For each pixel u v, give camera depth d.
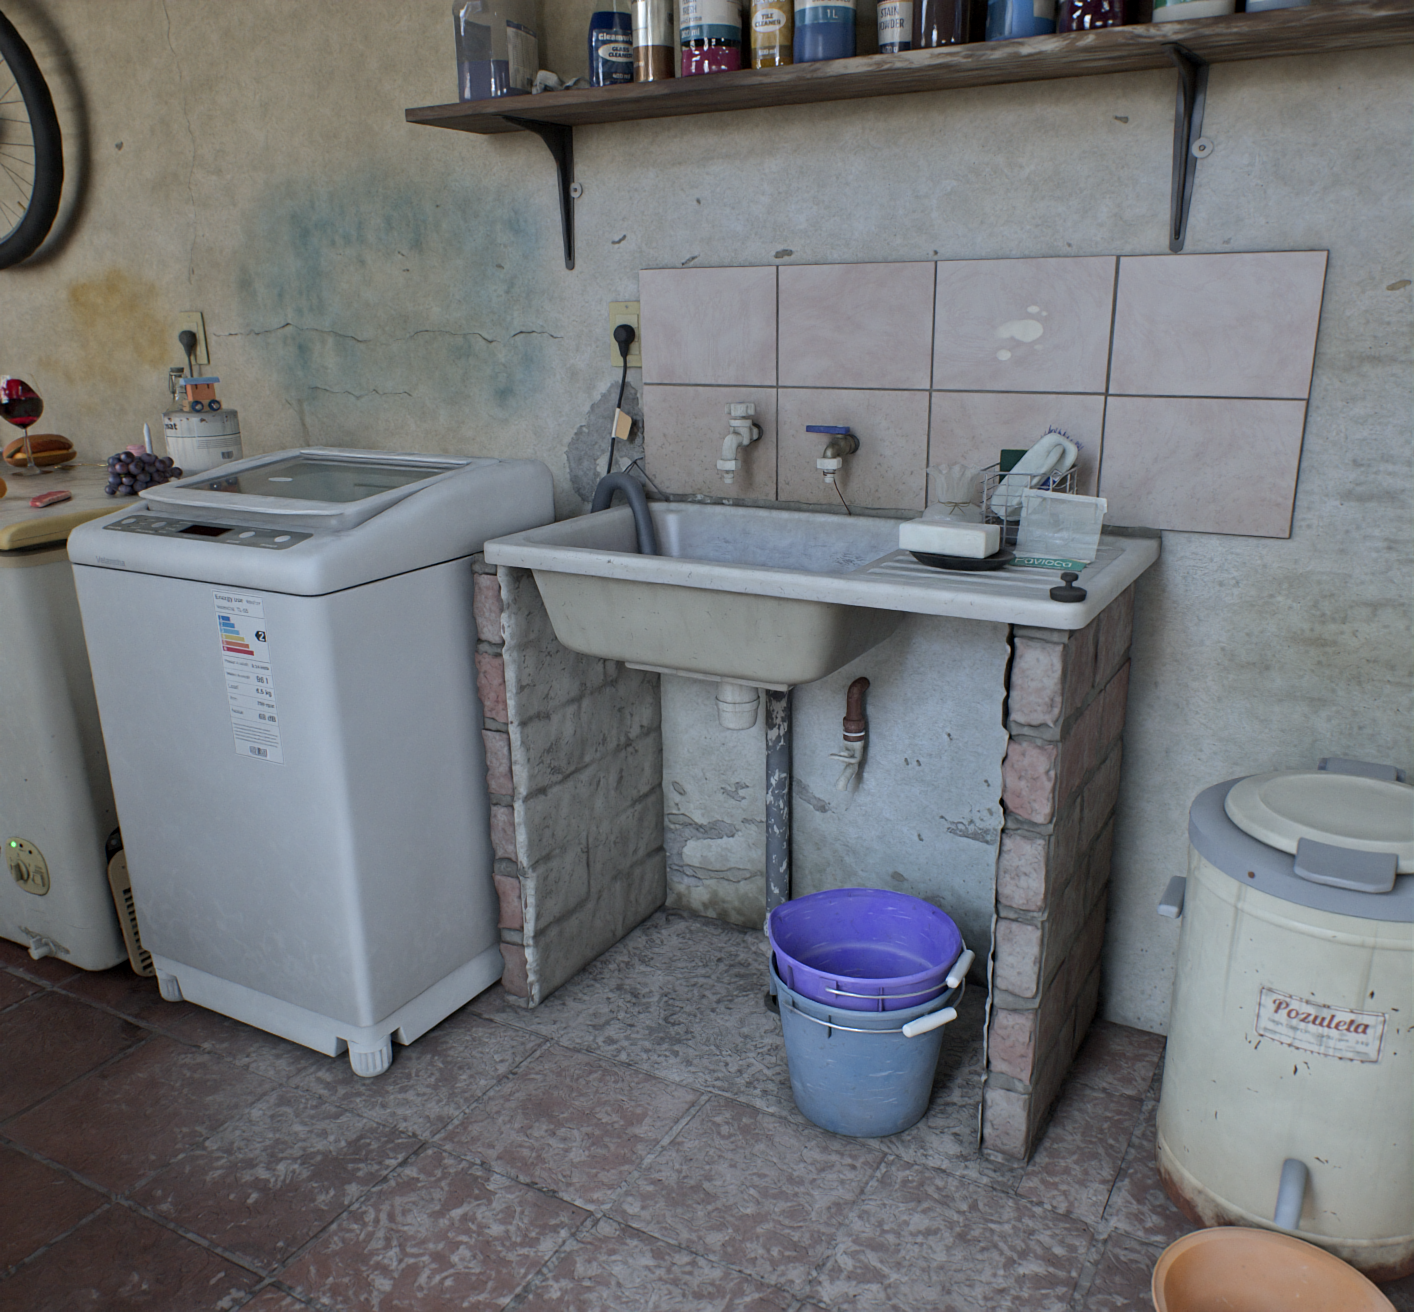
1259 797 1.470
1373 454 1.630
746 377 2.037
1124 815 1.940
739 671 1.725
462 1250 1.573
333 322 2.466
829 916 1.907
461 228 2.248
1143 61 1.569
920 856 2.144
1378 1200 1.411
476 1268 1.544
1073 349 1.769
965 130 1.769
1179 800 1.890
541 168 2.131
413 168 2.264
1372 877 1.276
